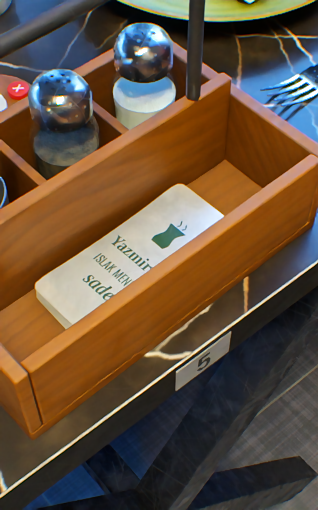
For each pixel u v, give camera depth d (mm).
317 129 519
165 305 398
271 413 1222
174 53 469
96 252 429
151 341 415
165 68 431
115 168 415
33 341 415
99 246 432
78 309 409
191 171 472
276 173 458
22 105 442
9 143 450
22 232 394
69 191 400
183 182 473
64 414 397
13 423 397
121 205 442
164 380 418
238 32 576
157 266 379
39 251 415
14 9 588
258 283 448
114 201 434
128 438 1196
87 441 402
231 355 674
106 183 418
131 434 1199
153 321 400
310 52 564
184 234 436
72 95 400
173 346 424
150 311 391
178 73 477
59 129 408
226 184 480
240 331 446
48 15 321
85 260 426
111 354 391
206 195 475
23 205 384
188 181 477
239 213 399
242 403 670
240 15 558
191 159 463
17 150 458
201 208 449
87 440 401
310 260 458
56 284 418
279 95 538
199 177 483
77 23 580
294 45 568
